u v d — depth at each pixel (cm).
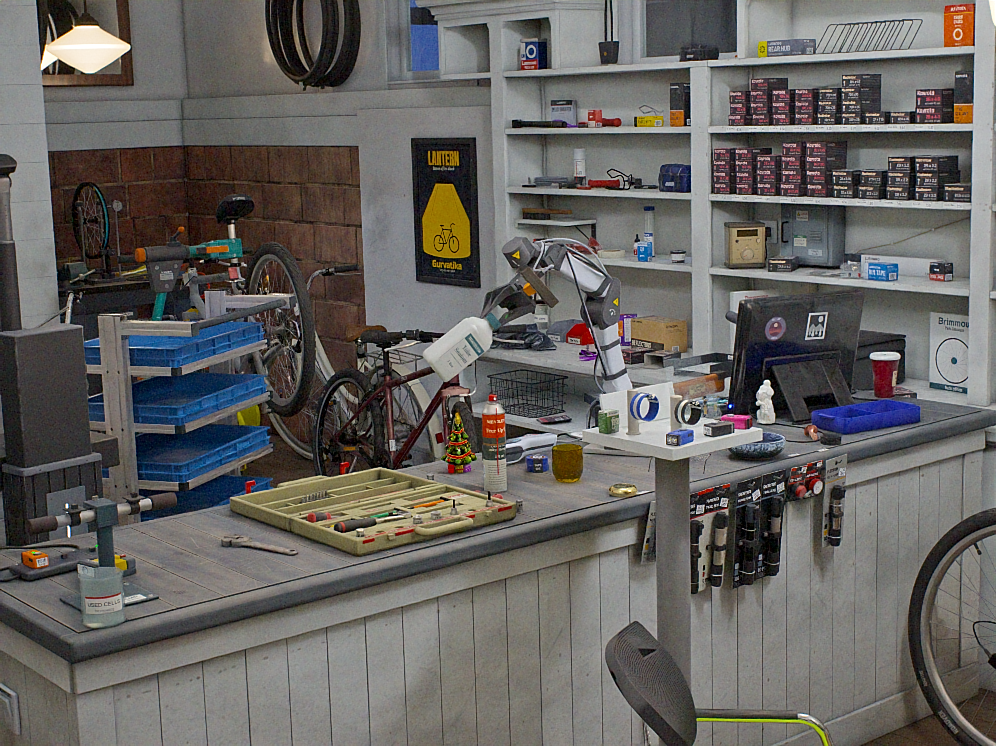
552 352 638.6
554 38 639.0
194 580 319.5
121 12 903.8
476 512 351.8
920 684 442.5
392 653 336.0
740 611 406.5
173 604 304.3
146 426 496.4
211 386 554.8
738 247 580.1
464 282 735.2
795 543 417.6
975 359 503.7
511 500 376.4
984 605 479.7
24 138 664.3
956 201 503.7
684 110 592.5
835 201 539.5
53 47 830.5
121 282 856.0
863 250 566.2
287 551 335.7
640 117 609.8
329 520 351.2
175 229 936.5
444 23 693.3
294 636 319.6
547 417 641.2
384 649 334.5
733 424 338.7
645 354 598.8
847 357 474.1
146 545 346.5
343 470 393.2
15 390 384.1
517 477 399.5
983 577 478.7
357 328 732.1
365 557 332.3
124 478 497.7
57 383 390.9
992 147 489.4
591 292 412.5
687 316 638.7
